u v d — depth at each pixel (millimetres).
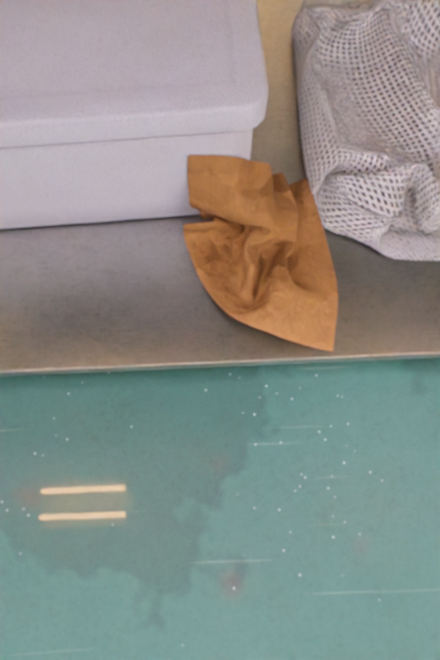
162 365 612
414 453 774
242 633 708
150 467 771
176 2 513
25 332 624
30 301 635
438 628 708
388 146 691
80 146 509
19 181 559
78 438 784
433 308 628
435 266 643
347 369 811
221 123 491
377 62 695
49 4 514
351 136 687
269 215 576
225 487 762
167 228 661
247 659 699
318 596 720
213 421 790
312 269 636
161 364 611
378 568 730
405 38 712
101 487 764
